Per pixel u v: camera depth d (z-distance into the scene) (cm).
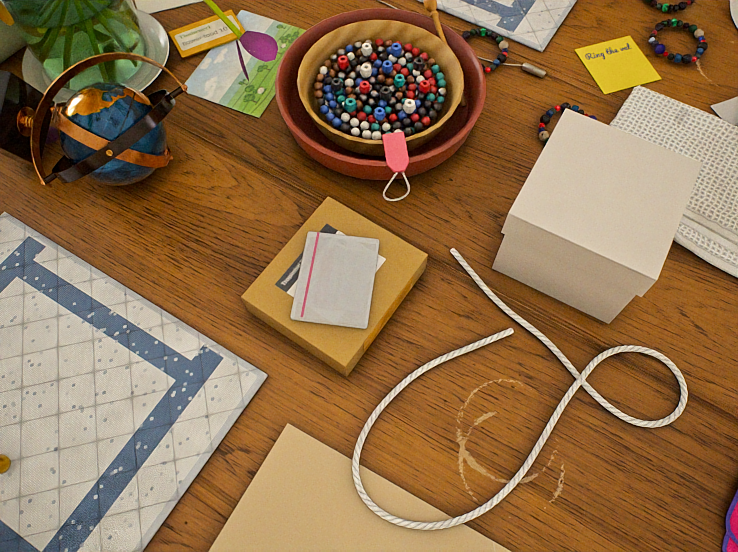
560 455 51.9
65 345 55.8
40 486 50.2
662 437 52.7
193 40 73.6
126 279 59.5
